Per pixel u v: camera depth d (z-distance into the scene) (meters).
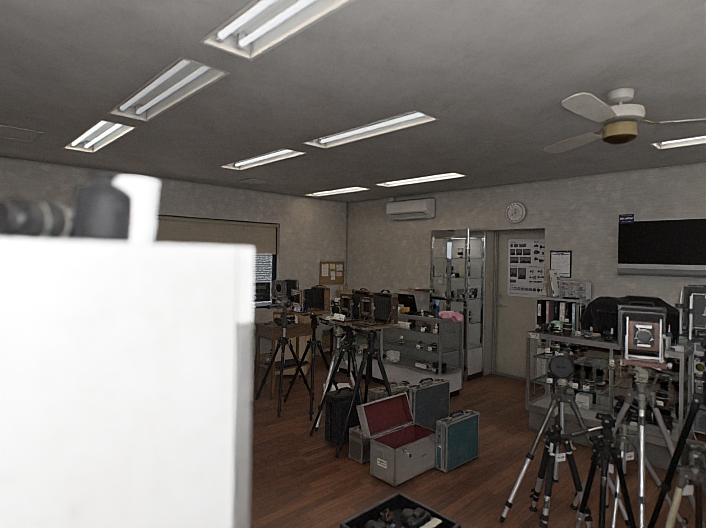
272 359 4.801
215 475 0.812
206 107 3.030
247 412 0.858
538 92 2.653
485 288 6.094
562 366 2.639
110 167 5.217
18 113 3.236
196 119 3.304
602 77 2.421
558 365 2.650
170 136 3.794
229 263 0.825
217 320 0.810
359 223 7.894
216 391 0.811
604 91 2.619
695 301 2.258
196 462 0.787
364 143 3.912
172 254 0.753
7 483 0.605
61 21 1.935
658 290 4.646
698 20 1.836
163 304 0.744
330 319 4.223
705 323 2.234
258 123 3.376
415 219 6.983
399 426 3.492
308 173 5.372
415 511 2.206
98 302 0.677
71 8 1.830
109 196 0.741
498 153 4.191
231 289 0.828
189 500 0.779
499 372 6.210
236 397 0.843
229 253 0.825
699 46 2.056
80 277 0.660
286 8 1.975
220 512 0.820
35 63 2.371
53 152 4.484
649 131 3.402
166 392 0.749
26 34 2.056
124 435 0.705
